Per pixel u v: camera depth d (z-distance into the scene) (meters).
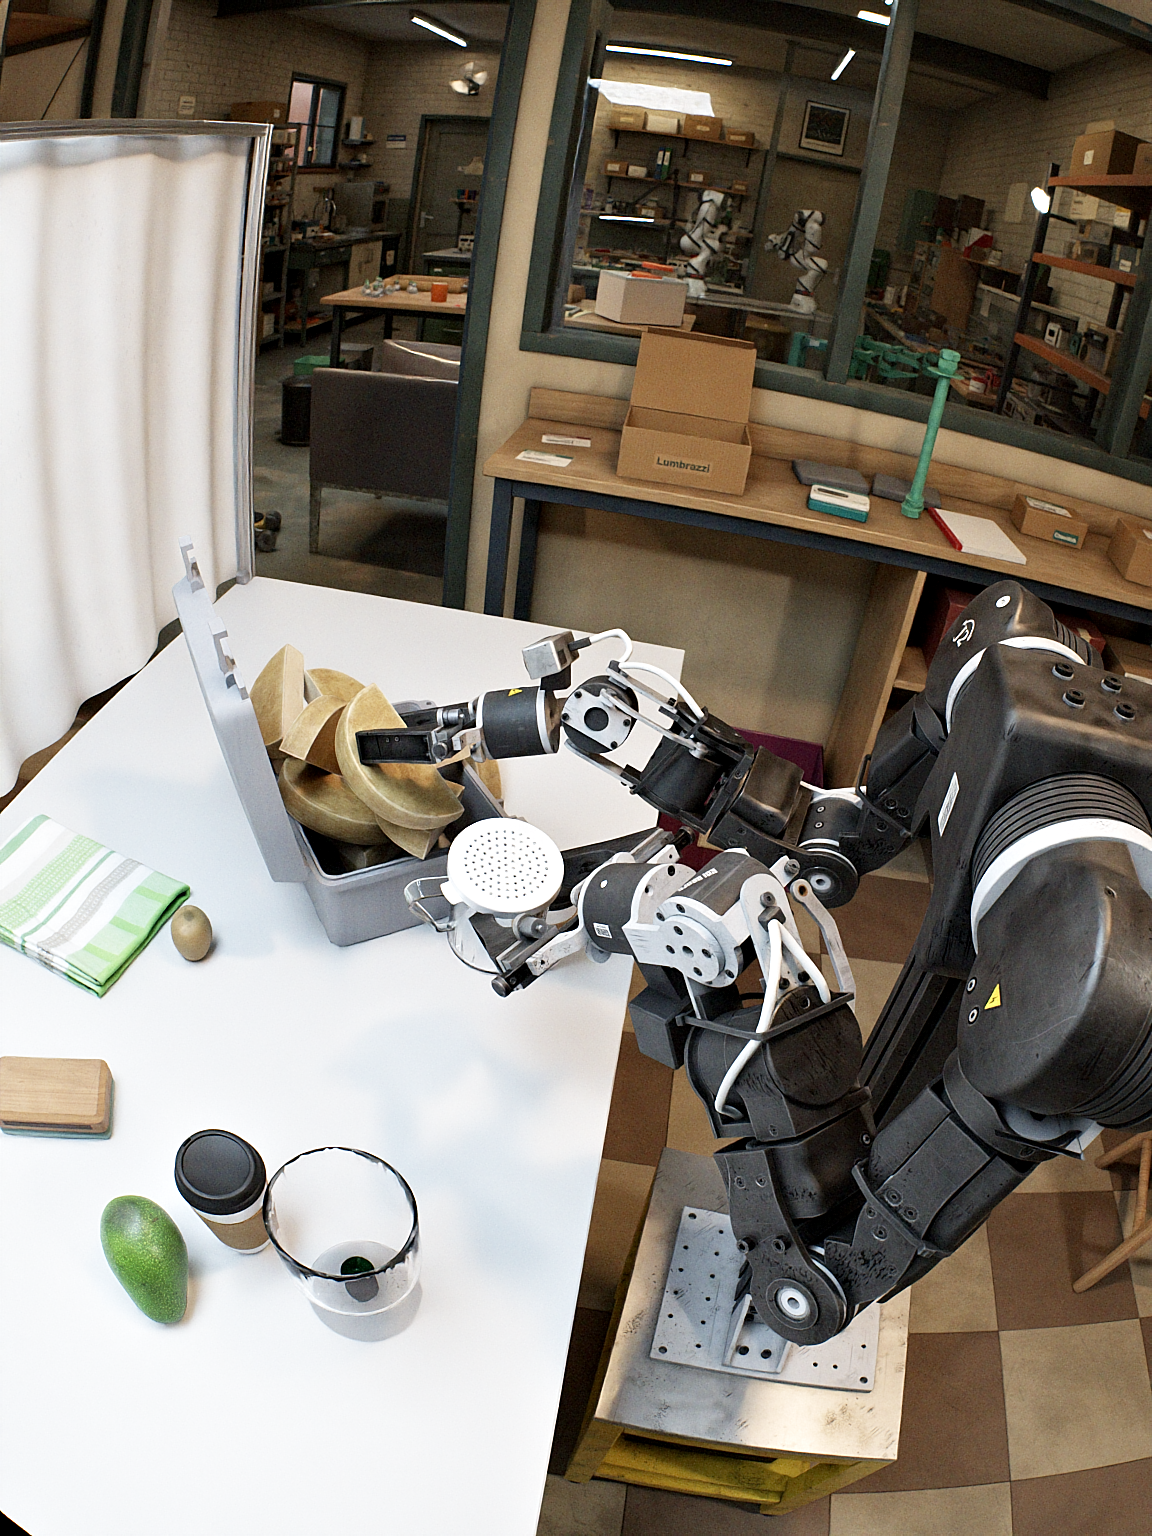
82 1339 0.427
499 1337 0.525
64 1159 0.549
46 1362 0.399
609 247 7.933
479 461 2.070
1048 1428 1.031
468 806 0.944
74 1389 0.390
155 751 1.010
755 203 7.602
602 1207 1.377
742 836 0.713
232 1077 0.668
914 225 7.135
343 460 3.116
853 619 2.192
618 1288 1.184
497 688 1.256
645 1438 0.886
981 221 5.872
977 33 3.974
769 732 2.372
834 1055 0.443
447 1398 0.475
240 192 1.100
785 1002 0.442
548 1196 0.638
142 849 0.868
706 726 0.711
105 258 0.847
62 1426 0.361
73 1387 0.391
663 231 7.816
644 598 2.213
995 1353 1.169
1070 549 1.834
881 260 7.659
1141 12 1.356
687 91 7.083
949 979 0.530
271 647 1.255
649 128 7.102
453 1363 0.500
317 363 4.417
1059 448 1.914
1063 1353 1.159
